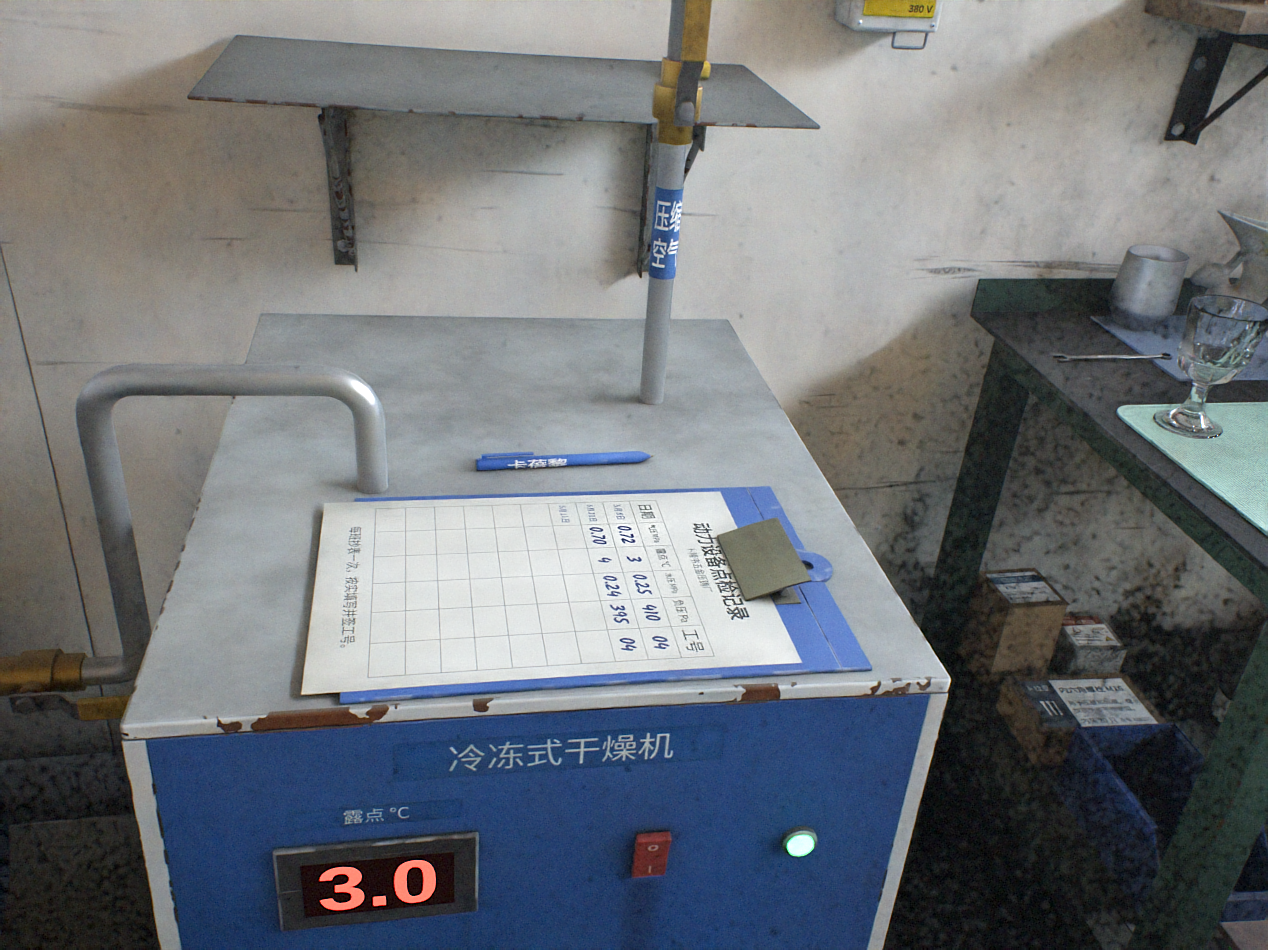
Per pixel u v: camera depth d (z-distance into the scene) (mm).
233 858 672
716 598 742
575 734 667
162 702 627
